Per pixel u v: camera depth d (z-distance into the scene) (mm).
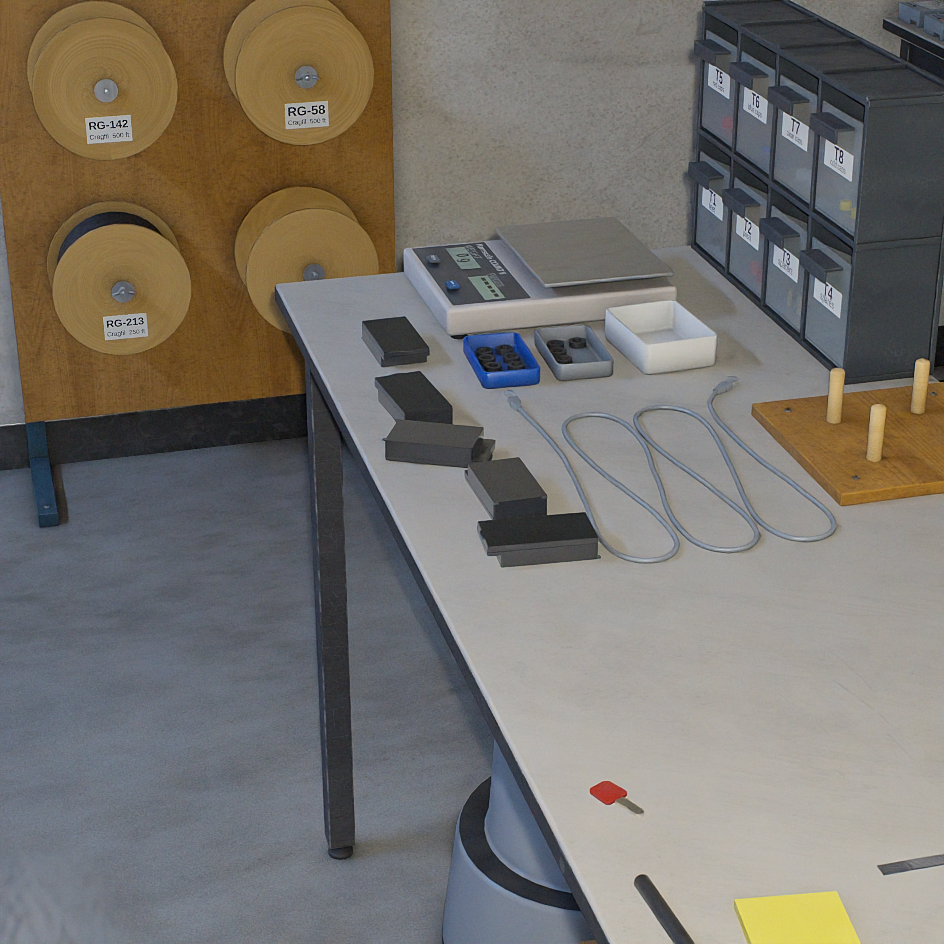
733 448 2133
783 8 2561
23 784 3126
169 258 3848
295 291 2578
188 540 3882
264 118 3780
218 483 4114
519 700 1674
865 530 1958
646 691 1687
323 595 2746
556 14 4076
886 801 1540
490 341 2382
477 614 1807
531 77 4119
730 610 1813
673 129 4253
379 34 3951
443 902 2855
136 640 3532
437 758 3190
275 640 3531
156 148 3930
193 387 4167
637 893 1436
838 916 1400
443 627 1813
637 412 2207
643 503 2003
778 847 1486
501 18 4049
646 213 4321
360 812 3056
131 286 3839
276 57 3736
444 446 2082
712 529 1960
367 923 2812
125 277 3841
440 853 2961
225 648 3506
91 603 3654
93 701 3348
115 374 4109
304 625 3579
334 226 3909
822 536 1936
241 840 2991
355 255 3947
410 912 2834
